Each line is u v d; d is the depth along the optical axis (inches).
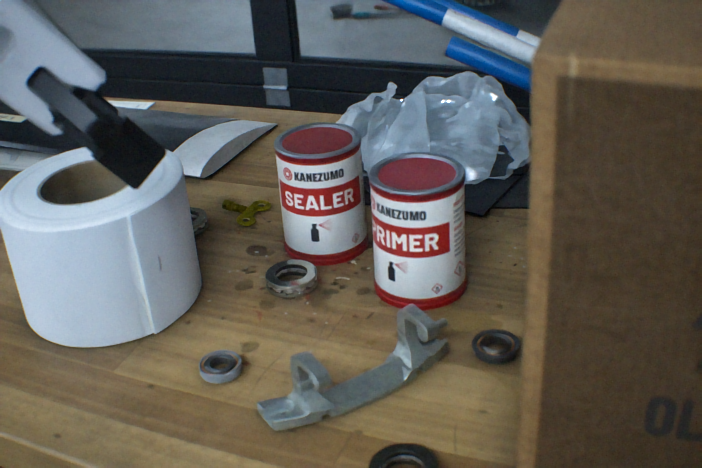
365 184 33.84
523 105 69.83
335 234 28.81
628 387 16.30
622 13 15.92
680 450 16.55
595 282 15.50
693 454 16.48
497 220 31.03
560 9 16.32
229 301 27.77
